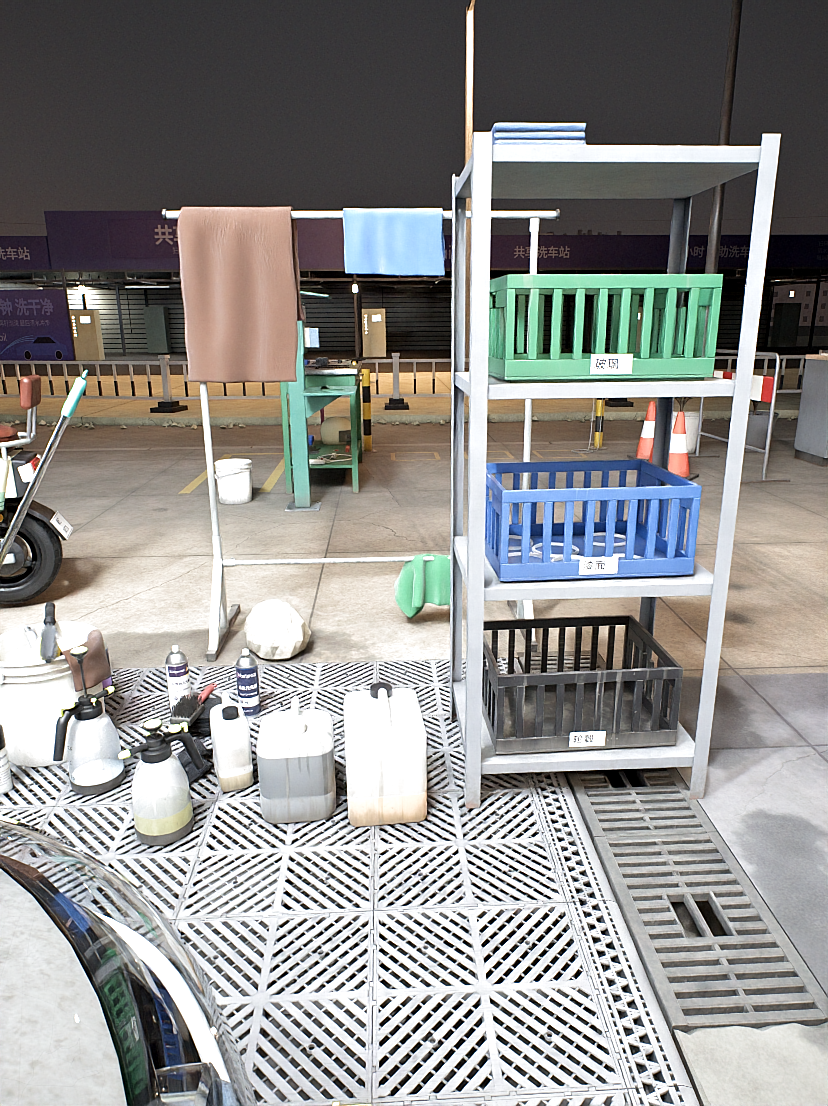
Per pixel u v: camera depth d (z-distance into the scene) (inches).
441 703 94.24
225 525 178.59
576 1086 46.83
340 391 180.98
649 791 76.44
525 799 76.67
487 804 74.38
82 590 135.36
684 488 67.54
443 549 158.36
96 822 73.96
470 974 56.38
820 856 66.78
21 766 81.43
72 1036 15.02
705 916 70.64
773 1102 45.80
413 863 68.02
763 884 63.51
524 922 59.74
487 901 62.15
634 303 75.91
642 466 80.35
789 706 92.81
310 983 55.71
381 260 100.92
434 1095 46.36
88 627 86.89
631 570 69.37
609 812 73.73
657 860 66.54
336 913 60.72
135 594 133.15
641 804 74.20
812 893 62.47
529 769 73.19
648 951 56.85
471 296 60.51
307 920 60.43
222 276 99.95
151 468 250.59
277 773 69.88
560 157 57.79
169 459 267.19
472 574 66.88
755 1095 46.22
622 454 270.64
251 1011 52.96
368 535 169.26
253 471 244.19
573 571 68.90
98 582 139.52
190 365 103.97
